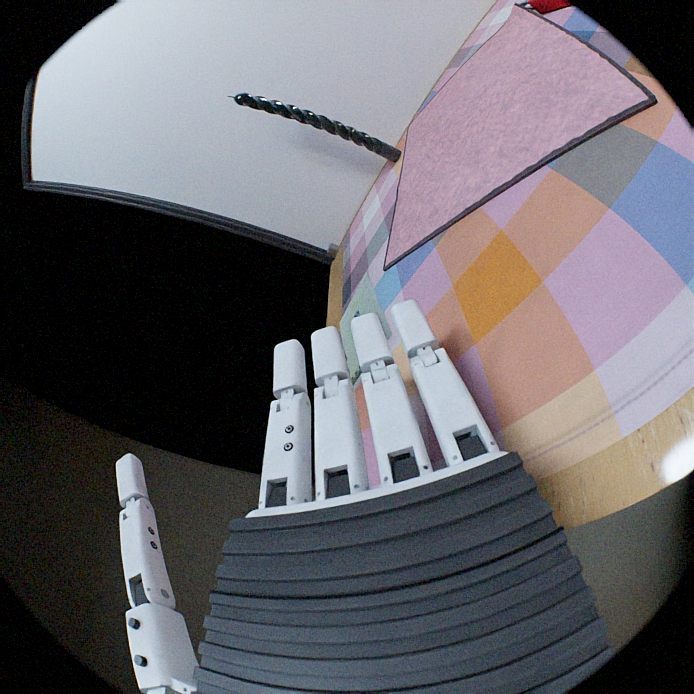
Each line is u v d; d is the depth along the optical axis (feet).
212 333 2.550
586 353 0.240
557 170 0.299
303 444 0.310
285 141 1.175
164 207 1.344
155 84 0.767
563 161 0.285
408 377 0.596
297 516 0.185
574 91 0.219
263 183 1.361
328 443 0.285
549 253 0.316
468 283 0.485
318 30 0.684
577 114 0.230
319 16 0.615
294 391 0.387
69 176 1.021
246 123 1.073
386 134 1.145
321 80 0.915
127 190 1.252
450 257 0.559
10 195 0.919
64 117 0.657
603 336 0.221
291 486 0.255
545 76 0.277
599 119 0.190
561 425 0.249
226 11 0.513
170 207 1.351
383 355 0.363
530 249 0.353
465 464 0.189
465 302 0.482
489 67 0.473
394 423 0.277
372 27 0.667
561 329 0.282
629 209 0.183
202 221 1.456
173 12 0.413
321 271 2.006
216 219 1.456
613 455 0.176
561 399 0.260
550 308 0.304
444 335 0.518
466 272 0.497
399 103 1.003
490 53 0.463
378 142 1.018
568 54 0.191
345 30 0.687
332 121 0.959
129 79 0.677
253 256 1.892
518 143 0.380
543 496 0.239
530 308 0.338
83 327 2.454
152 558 0.205
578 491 0.199
